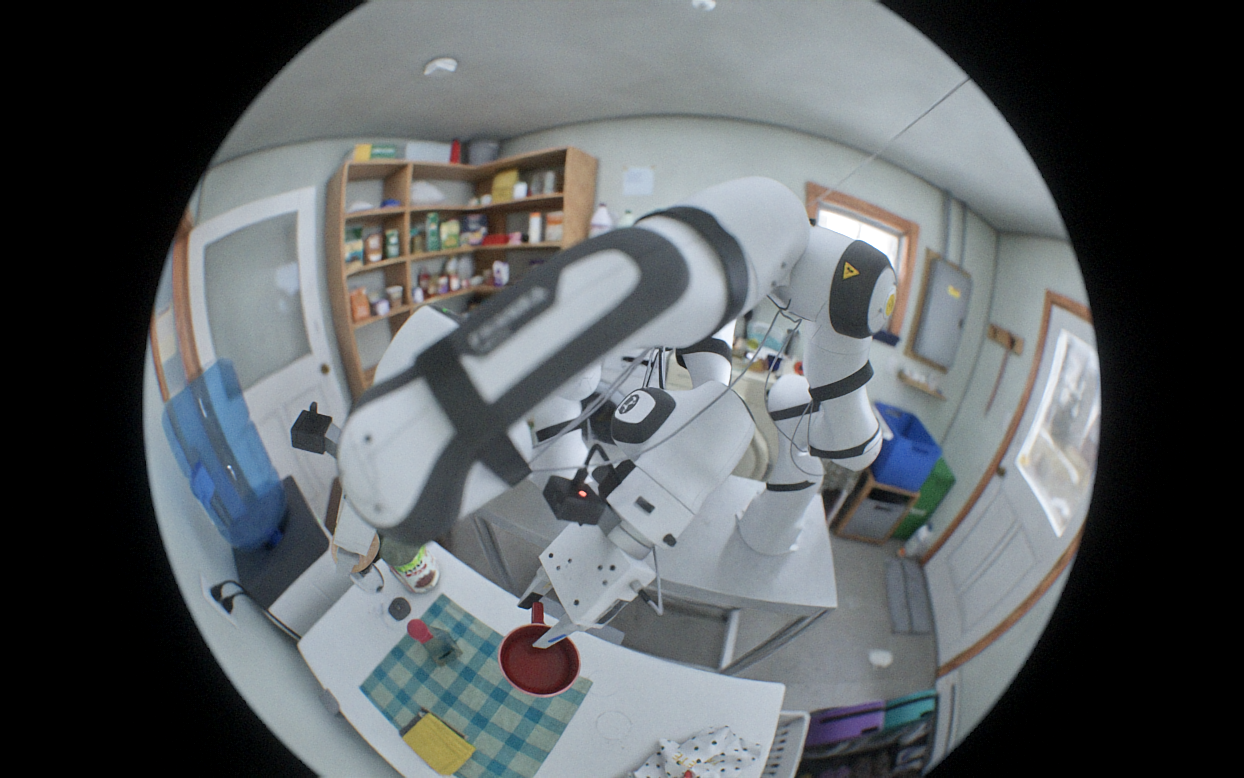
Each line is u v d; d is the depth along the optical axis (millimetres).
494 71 693
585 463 262
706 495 294
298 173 581
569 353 139
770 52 448
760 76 648
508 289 141
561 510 233
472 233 1906
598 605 246
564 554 305
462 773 154
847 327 227
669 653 1039
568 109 1262
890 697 521
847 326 225
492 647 404
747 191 181
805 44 315
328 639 269
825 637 995
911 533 1408
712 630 1136
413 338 205
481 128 1381
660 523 269
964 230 741
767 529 587
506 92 935
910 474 1216
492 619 458
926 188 807
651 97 1078
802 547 609
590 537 302
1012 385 659
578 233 1727
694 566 580
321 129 489
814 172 1162
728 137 1258
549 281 140
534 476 757
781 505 551
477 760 190
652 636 1118
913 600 996
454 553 1379
